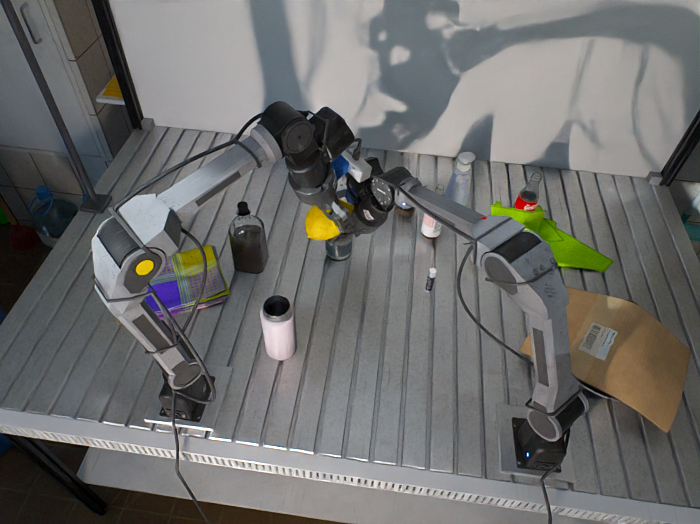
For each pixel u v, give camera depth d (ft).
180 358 2.769
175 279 3.854
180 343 2.947
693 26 3.822
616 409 3.317
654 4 3.746
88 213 4.322
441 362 3.502
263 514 5.292
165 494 4.681
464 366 3.488
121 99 5.613
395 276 3.983
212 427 3.122
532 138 4.711
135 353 3.472
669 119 4.397
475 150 4.889
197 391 3.123
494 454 3.102
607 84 4.240
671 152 4.630
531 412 2.792
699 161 6.449
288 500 4.679
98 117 6.103
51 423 3.148
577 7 3.831
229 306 3.749
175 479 4.767
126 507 5.292
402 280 3.959
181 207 2.208
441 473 3.029
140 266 2.170
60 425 3.142
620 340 3.338
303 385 3.363
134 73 4.745
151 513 5.266
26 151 6.627
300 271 3.985
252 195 4.531
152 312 2.500
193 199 2.225
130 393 3.283
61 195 7.186
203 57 4.535
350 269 4.014
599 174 4.878
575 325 3.467
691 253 4.244
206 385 3.286
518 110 4.521
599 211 4.541
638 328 3.383
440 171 4.830
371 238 4.263
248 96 4.771
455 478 3.012
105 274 2.215
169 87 4.809
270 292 3.843
